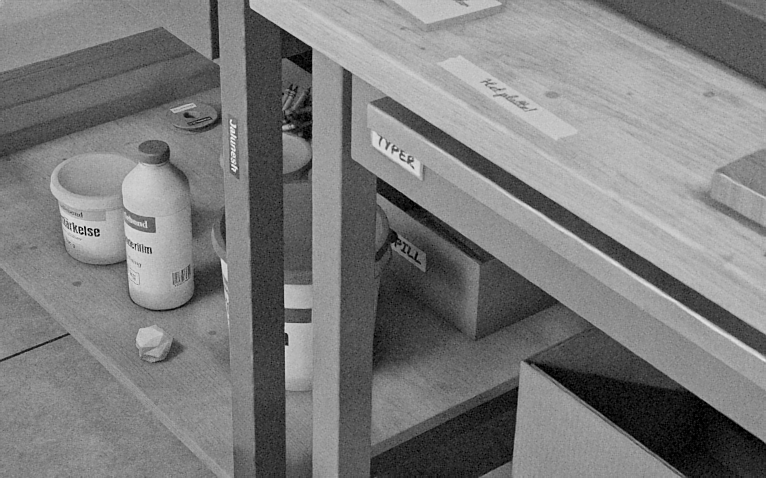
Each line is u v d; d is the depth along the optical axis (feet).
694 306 3.944
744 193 3.865
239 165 5.664
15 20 8.743
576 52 4.580
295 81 9.252
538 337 7.366
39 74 8.419
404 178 4.899
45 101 8.507
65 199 7.555
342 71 4.987
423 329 7.393
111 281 7.639
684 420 6.652
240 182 5.697
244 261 5.861
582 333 5.959
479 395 7.038
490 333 7.371
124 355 7.190
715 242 3.822
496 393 7.106
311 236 6.860
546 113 4.294
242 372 6.156
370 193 5.296
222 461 6.644
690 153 4.148
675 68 4.515
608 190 3.999
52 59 8.424
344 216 5.270
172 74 8.924
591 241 4.161
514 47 4.597
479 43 4.612
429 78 4.439
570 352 5.935
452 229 7.957
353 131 5.034
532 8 4.799
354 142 5.049
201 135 8.741
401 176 4.908
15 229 7.971
